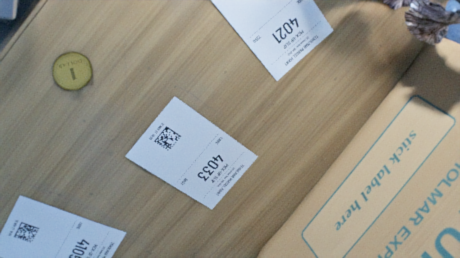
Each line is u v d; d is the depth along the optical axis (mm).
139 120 383
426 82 411
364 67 424
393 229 370
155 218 423
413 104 412
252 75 396
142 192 409
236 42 381
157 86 376
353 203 413
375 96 440
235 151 419
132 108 377
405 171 387
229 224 449
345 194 424
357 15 402
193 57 375
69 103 361
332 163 456
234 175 429
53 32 337
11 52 333
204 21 366
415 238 352
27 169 371
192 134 400
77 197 393
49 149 370
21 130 358
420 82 416
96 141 379
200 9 362
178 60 373
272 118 418
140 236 426
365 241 385
